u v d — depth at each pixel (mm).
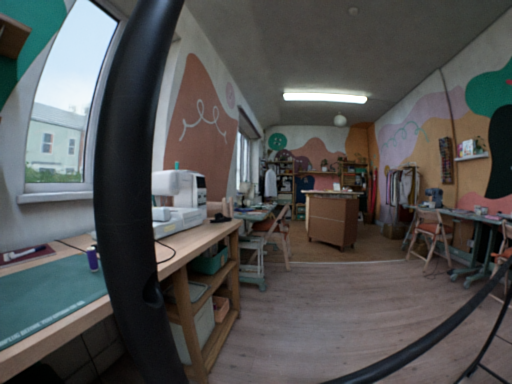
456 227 1692
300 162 5586
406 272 1654
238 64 2267
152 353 63
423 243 2137
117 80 53
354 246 2827
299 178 5620
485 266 913
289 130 5584
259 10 1389
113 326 654
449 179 1766
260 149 5054
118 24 709
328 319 1134
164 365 66
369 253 2435
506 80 578
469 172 1446
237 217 1434
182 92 1322
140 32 52
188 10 1089
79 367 366
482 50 725
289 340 954
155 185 794
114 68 52
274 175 5036
